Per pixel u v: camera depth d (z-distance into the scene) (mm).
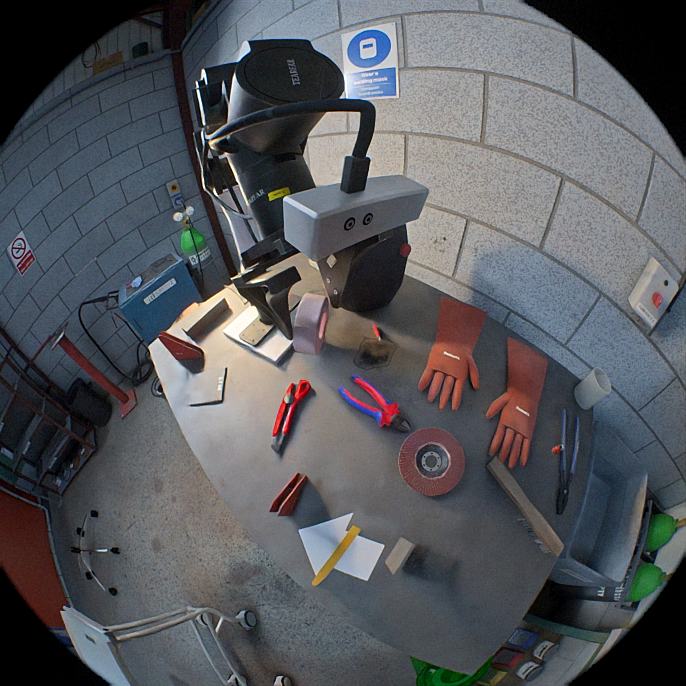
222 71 57
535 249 417
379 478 350
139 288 1082
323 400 449
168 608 512
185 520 945
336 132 550
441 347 494
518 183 336
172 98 600
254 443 398
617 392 356
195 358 537
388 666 378
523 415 369
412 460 352
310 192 84
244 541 909
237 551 867
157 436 1286
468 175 418
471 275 624
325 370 492
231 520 980
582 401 354
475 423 392
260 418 430
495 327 545
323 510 321
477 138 322
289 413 422
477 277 613
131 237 1145
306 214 78
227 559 829
